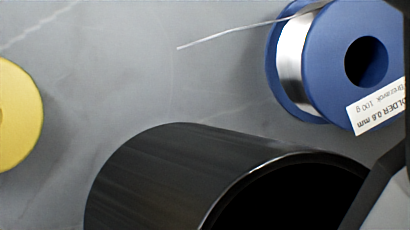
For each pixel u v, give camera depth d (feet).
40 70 1.237
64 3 1.241
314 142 1.403
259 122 1.365
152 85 1.298
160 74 1.301
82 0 1.250
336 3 1.274
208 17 1.320
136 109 1.292
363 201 0.261
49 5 1.233
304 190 1.231
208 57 1.326
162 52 1.299
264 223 1.340
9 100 1.185
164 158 1.159
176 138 1.206
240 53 1.344
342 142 1.422
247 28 1.345
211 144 1.131
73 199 1.270
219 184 1.013
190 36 1.313
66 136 1.258
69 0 1.243
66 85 1.252
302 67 1.269
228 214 1.326
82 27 1.253
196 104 1.326
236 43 1.340
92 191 1.264
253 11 1.346
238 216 1.332
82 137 1.267
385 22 1.307
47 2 1.232
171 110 1.312
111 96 1.277
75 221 1.274
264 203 1.336
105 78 1.272
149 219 1.090
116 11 1.269
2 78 1.179
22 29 1.223
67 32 1.246
